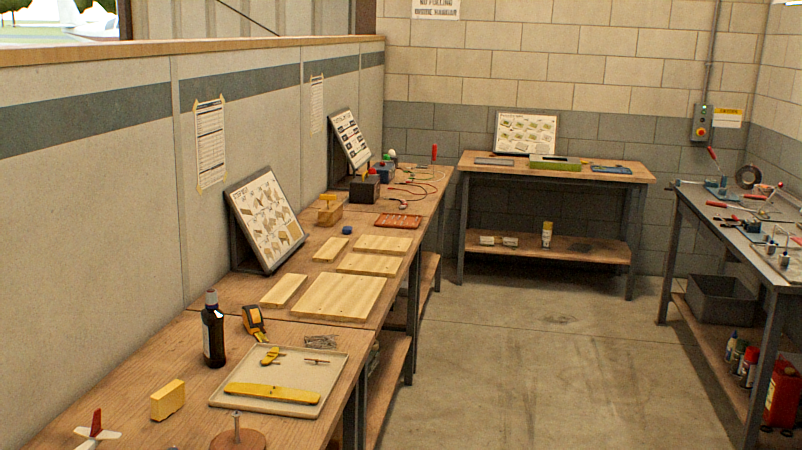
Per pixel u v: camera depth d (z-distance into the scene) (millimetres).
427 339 3979
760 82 4589
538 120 4954
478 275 5049
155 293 1937
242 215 2392
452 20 4890
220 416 1555
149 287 1900
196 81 2080
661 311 4257
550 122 4939
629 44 4737
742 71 4659
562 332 4133
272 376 1737
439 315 4319
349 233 2950
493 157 4879
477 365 3690
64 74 1455
